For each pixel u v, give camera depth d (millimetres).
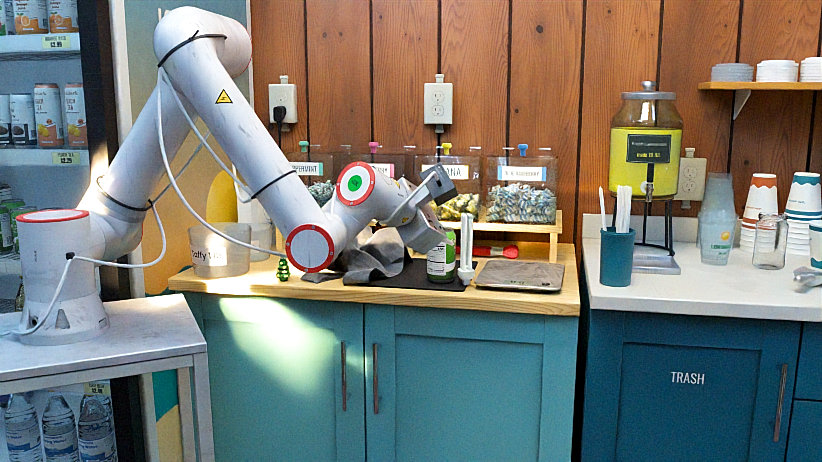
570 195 1961
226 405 1676
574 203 1964
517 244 1971
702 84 1773
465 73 1959
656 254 1756
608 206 1945
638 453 1477
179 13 1081
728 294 1398
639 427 1466
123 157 1233
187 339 1167
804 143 1804
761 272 1573
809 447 1389
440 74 1958
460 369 1528
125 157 1231
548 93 1921
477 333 1495
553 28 1885
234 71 1238
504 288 1495
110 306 1350
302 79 2064
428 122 1971
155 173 1255
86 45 1371
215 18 1132
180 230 1691
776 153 1824
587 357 1464
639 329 1418
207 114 1064
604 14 1850
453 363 1528
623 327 1425
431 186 1257
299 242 1077
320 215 1099
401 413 1579
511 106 1949
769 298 1368
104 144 1405
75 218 1139
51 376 1056
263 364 1632
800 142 1806
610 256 1444
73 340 1145
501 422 1531
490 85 1950
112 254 1268
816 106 1782
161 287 1617
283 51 2060
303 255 1081
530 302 1431
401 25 1971
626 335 1427
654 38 1835
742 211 1870
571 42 1882
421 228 1262
